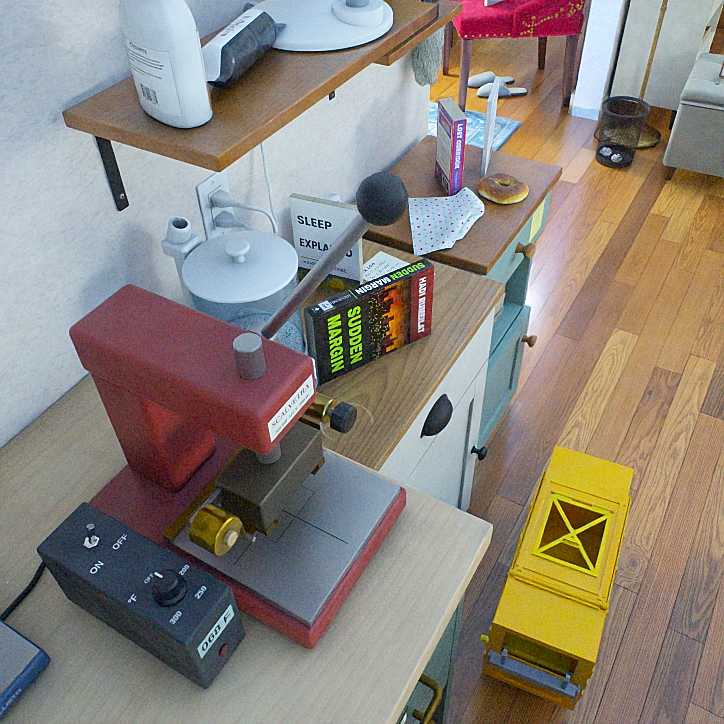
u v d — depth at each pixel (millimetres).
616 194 3011
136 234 1045
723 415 2127
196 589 680
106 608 714
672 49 3173
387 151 1653
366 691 715
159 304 728
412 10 1045
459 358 1273
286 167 1320
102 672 736
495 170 1626
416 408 1117
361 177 1586
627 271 2635
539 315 2475
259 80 885
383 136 1610
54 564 713
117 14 887
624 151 3250
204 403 648
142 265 1078
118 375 706
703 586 1741
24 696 722
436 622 764
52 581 812
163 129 799
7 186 836
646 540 1836
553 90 3749
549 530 1723
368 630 760
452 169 1505
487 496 1948
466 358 1315
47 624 776
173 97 768
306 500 818
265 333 708
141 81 788
